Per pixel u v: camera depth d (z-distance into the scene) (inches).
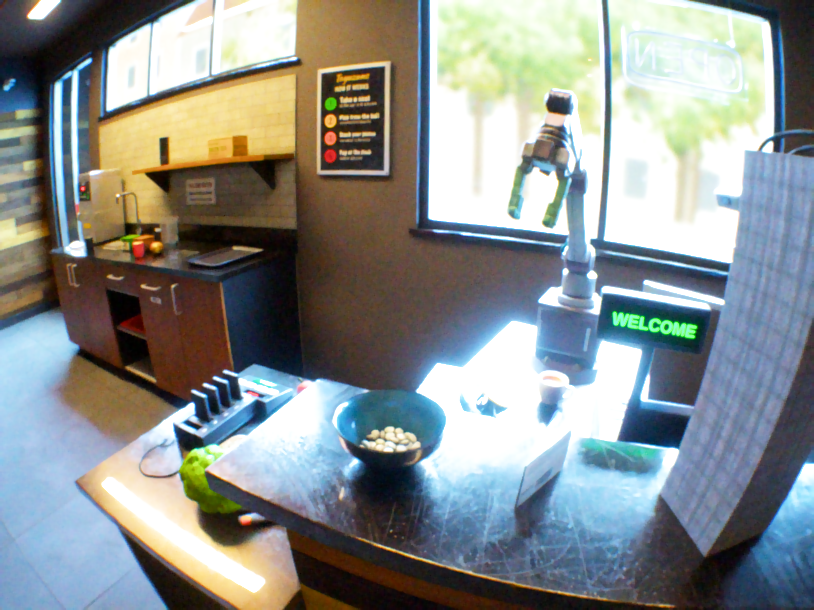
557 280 73.24
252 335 84.28
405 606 19.77
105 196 107.18
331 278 92.36
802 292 8.01
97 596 42.96
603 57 58.47
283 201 90.96
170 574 39.22
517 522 14.03
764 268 9.54
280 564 25.75
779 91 45.54
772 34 42.13
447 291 82.58
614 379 47.29
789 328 8.54
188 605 41.65
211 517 29.20
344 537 13.63
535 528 13.66
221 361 80.43
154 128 101.47
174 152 100.61
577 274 44.65
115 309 97.56
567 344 46.66
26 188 133.64
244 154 86.33
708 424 12.05
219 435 38.03
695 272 61.19
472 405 34.31
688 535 12.02
